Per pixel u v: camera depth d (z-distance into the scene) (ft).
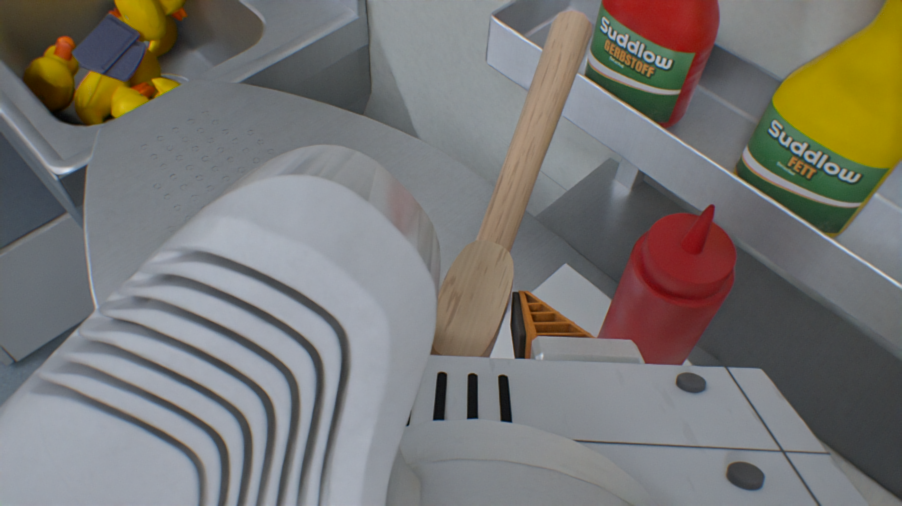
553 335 0.633
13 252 4.393
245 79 2.654
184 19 3.431
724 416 0.471
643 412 0.473
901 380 1.841
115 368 0.229
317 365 0.232
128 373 0.228
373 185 0.240
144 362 0.229
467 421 0.356
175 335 0.222
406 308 0.225
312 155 0.248
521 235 1.989
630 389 0.500
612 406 0.479
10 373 4.974
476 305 0.719
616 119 1.653
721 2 1.728
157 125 2.189
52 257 4.628
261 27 2.891
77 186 2.423
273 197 0.217
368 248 0.219
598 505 0.307
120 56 3.086
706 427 0.458
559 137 2.460
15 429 0.245
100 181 2.057
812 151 1.426
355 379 0.229
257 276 0.217
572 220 2.108
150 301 0.233
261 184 0.221
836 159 1.400
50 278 4.724
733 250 1.241
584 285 1.885
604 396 0.491
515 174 0.828
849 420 1.775
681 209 2.144
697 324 1.289
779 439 0.448
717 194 1.556
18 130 2.459
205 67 3.458
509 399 0.481
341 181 0.224
